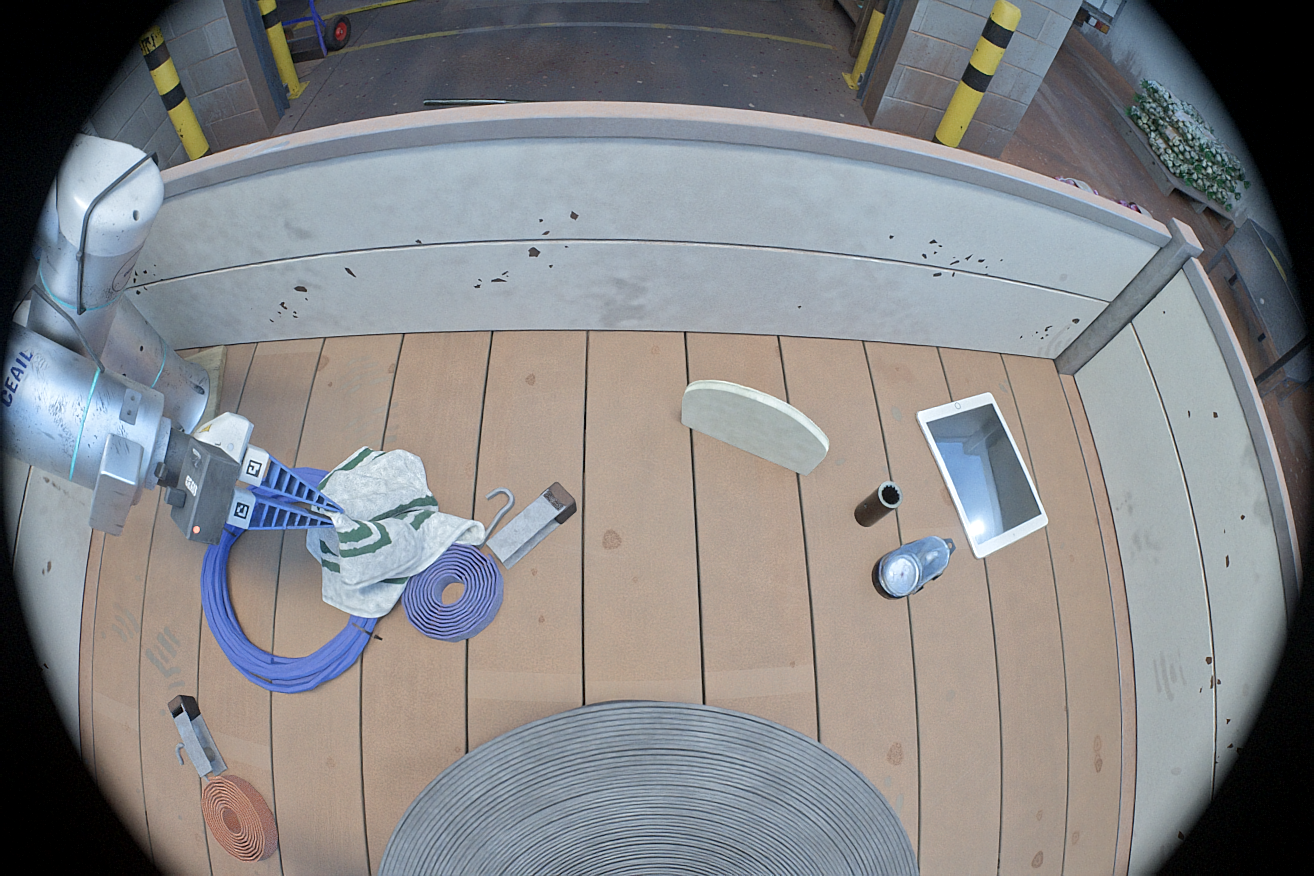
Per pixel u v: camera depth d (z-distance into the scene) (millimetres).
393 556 580
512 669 650
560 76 2415
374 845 531
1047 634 708
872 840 259
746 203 624
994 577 741
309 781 553
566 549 717
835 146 537
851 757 631
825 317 825
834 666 680
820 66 2676
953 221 630
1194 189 2828
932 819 594
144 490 676
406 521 633
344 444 746
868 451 806
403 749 593
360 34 2659
